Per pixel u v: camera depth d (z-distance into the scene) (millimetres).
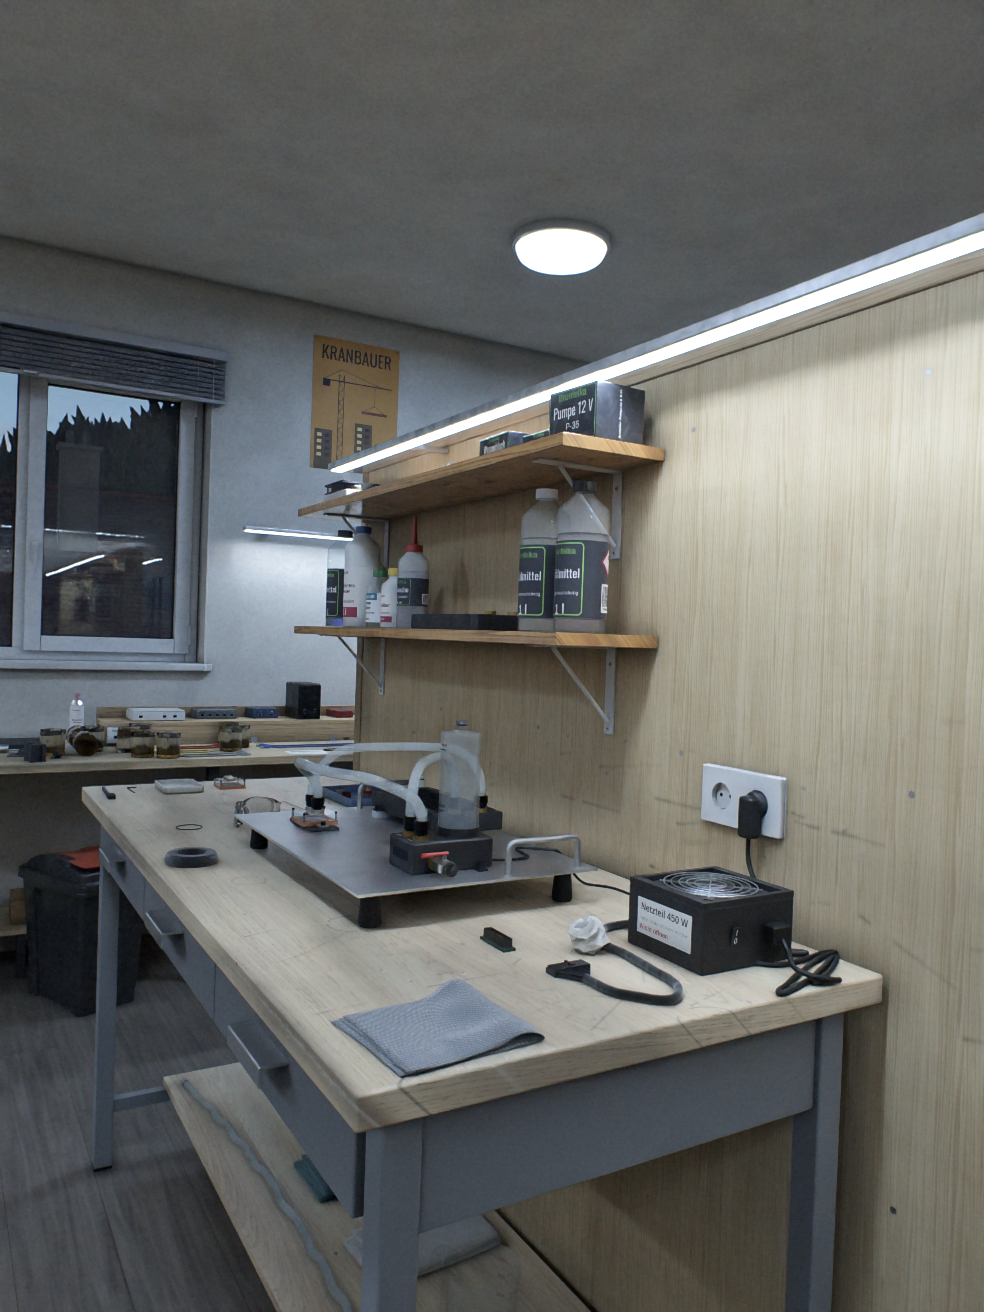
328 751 3736
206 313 4045
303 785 2404
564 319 4379
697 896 1179
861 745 1201
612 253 3612
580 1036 942
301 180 3113
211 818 1949
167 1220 2073
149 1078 2721
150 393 3903
